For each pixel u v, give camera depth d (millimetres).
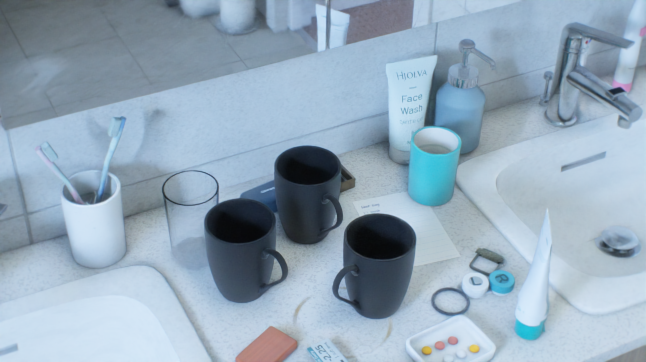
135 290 1298
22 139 1275
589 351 1245
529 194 1569
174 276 1330
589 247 1562
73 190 1274
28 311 1267
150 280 1312
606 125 1591
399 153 1508
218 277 1264
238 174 1470
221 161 1442
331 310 1289
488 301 1307
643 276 1336
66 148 1312
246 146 1447
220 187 1469
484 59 1435
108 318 1309
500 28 1541
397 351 1239
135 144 1358
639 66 1738
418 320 1279
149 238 1385
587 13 1609
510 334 1264
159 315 1266
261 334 1239
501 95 1628
